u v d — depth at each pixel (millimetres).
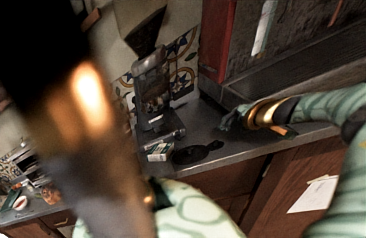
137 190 73
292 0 368
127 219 79
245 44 518
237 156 537
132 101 897
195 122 740
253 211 716
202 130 684
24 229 1296
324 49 439
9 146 1319
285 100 328
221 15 502
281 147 493
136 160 70
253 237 870
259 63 546
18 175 1575
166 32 701
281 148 495
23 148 984
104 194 65
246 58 541
